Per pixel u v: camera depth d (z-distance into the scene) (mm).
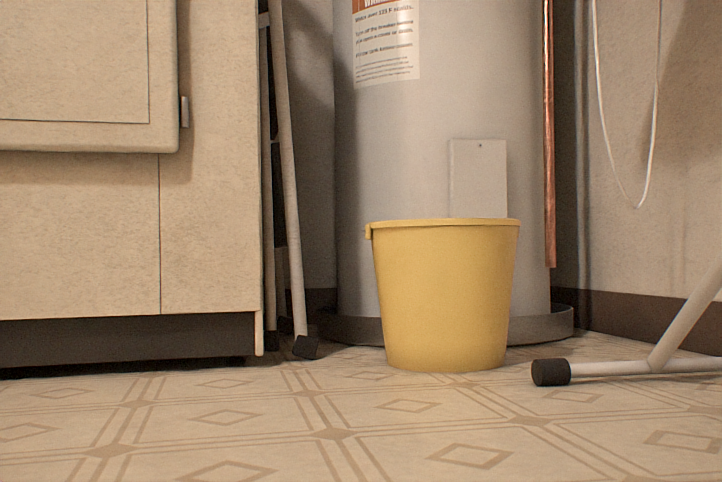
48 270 1141
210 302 1191
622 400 920
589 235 1712
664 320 1425
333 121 2003
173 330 1197
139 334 1186
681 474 620
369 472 632
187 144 1187
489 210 1458
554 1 1879
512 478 610
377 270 1218
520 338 1441
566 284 1828
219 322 1213
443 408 883
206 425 817
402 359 1179
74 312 1148
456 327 1137
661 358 1030
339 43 1631
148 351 1189
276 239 1566
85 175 1154
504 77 1495
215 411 889
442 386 1027
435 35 1471
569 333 1568
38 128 1107
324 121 1998
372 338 1465
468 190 1449
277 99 1297
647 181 1253
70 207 1149
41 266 1139
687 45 1356
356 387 1030
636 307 1518
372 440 738
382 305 1216
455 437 745
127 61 1133
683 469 633
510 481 602
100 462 681
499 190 1463
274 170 1352
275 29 1293
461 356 1143
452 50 1468
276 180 1345
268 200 1314
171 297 1178
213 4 1199
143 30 1138
